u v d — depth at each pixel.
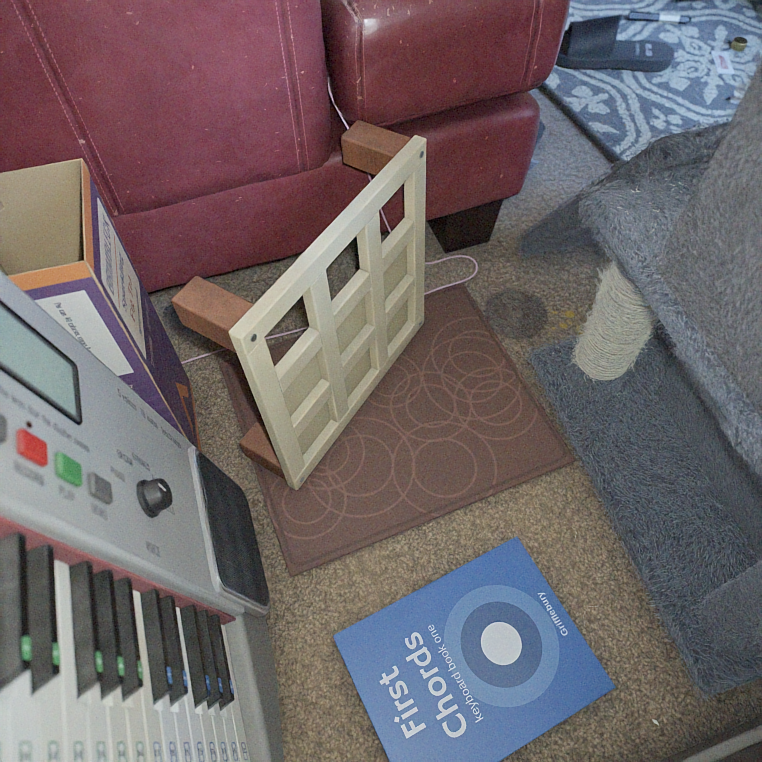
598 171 1.180
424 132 0.823
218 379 0.945
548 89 1.298
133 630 0.466
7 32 0.562
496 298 1.021
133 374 0.668
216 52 0.634
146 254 0.818
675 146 0.662
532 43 0.770
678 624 0.723
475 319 0.990
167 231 0.800
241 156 0.740
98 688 0.419
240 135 0.717
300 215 0.854
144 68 0.622
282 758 0.631
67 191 0.627
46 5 0.556
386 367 0.927
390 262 0.781
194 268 0.865
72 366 0.503
